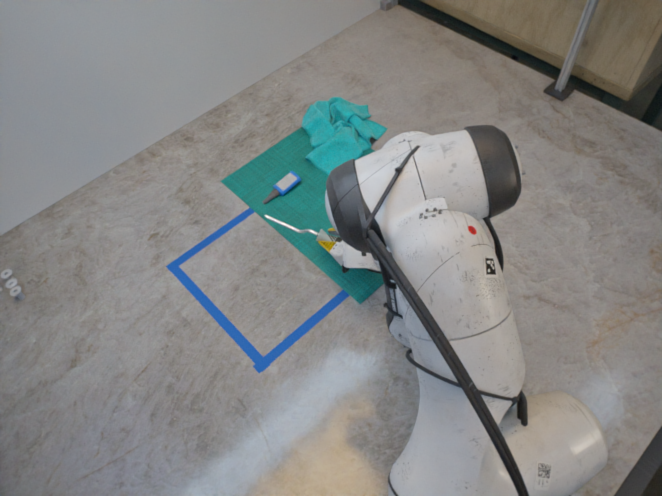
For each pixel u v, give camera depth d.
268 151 1.367
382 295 1.095
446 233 0.475
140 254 1.193
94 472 0.916
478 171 0.526
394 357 1.012
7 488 0.909
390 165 0.543
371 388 0.978
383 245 0.499
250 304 1.099
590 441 0.547
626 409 0.930
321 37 1.628
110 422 0.967
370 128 1.395
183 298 1.117
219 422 0.956
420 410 0.556
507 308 0.498
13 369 1.041
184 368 1.022
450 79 1.504
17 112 1.108
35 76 1.091
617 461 0.880
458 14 1.646
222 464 0.912
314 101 1.479
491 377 0.492
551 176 1.264
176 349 1.047
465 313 0.476
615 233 1.155
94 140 1.277
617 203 1.204
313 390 0.982
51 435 0.959
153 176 1.338
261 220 1.233
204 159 1.365
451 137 0.548
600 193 1.224
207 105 1.465
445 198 0.531
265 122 1.438
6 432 0.967
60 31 1.074
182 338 1.061
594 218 1.182
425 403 0.539
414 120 1.409
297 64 1.586
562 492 0.541
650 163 1.271
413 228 0.498
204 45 1.341
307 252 1.168
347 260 0.914
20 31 1.021
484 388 0.494
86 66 1.155
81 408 0.986
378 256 0.500
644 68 1.315
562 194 1.229
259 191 1.285
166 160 1.371
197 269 1.160
